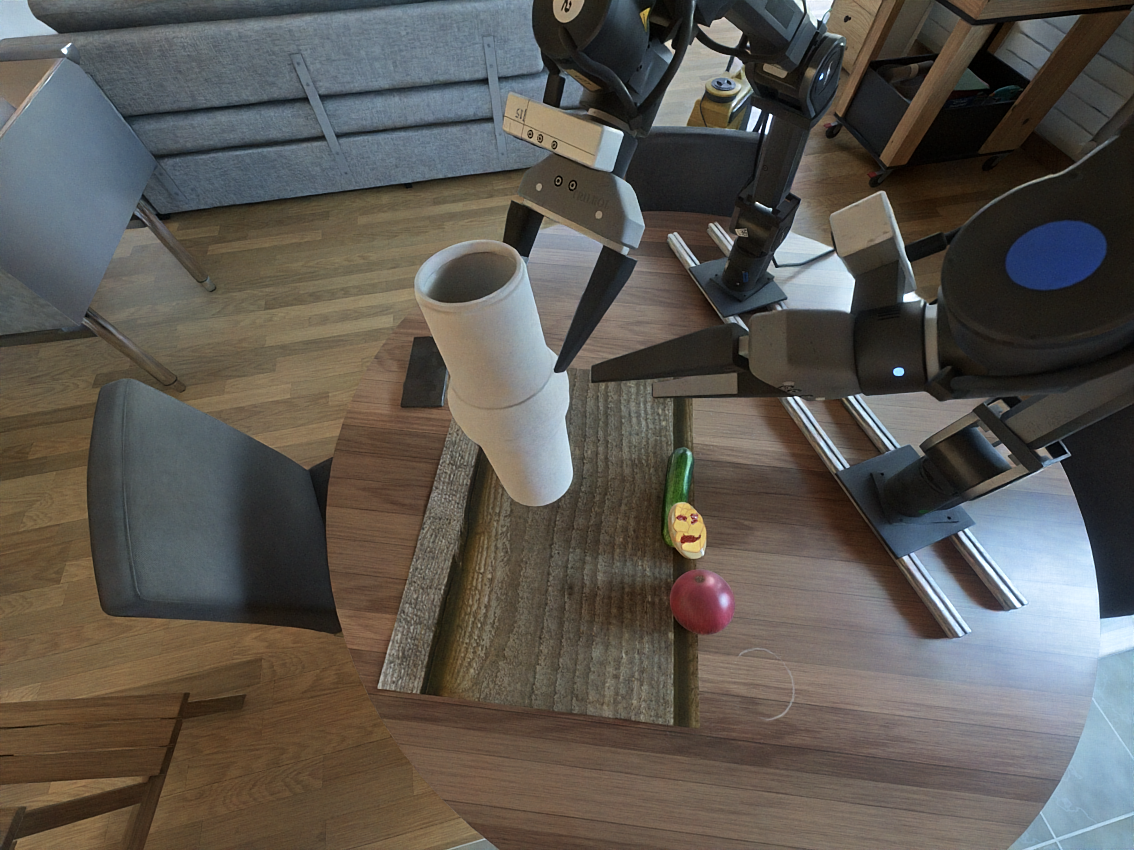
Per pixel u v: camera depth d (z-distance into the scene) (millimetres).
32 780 939
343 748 1171
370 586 634
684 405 779
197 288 1955
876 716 564
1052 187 156
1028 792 528
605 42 281
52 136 1291
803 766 539
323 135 2011
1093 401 441
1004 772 537
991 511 693
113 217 1455
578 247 975
